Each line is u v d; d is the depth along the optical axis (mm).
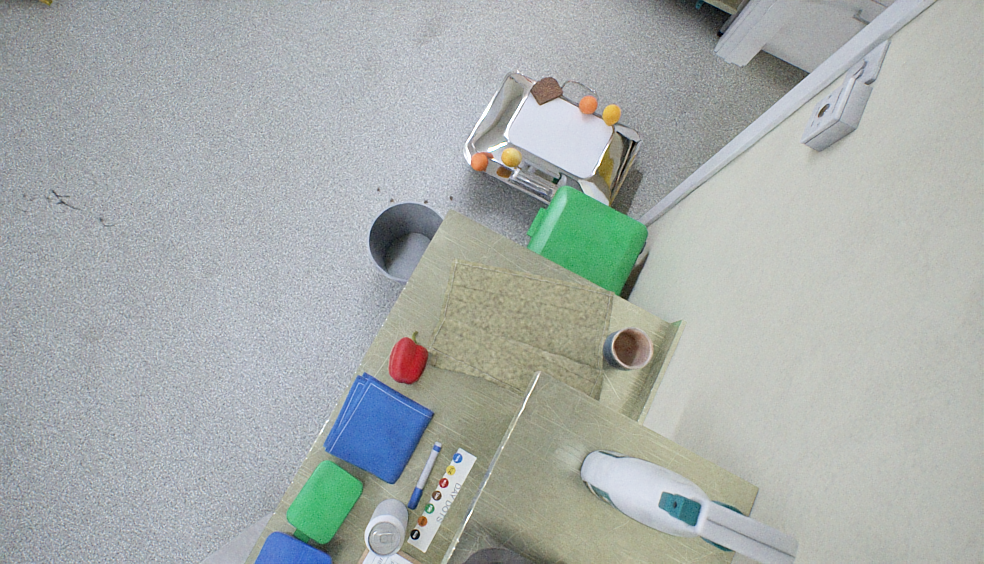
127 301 1991
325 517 986
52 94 2153
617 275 1596
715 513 369
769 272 887
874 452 510
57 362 1929
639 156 2249
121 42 2222
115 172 2098
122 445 1881
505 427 1100
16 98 2141
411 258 2088
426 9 2344
